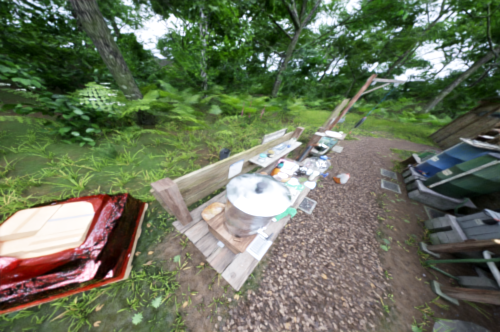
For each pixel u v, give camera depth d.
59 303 0.941
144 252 1.272
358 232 1.683
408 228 1.812
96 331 0.869
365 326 1.004
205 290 1.088
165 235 1.424
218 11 3.694
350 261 1.383
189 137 3.370
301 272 1.258
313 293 1.137
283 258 1.345
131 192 1.814
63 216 1.010
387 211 2.022
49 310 0.922
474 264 1.482
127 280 1.092
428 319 1.070
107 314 0.932
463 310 1.138
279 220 0.992
